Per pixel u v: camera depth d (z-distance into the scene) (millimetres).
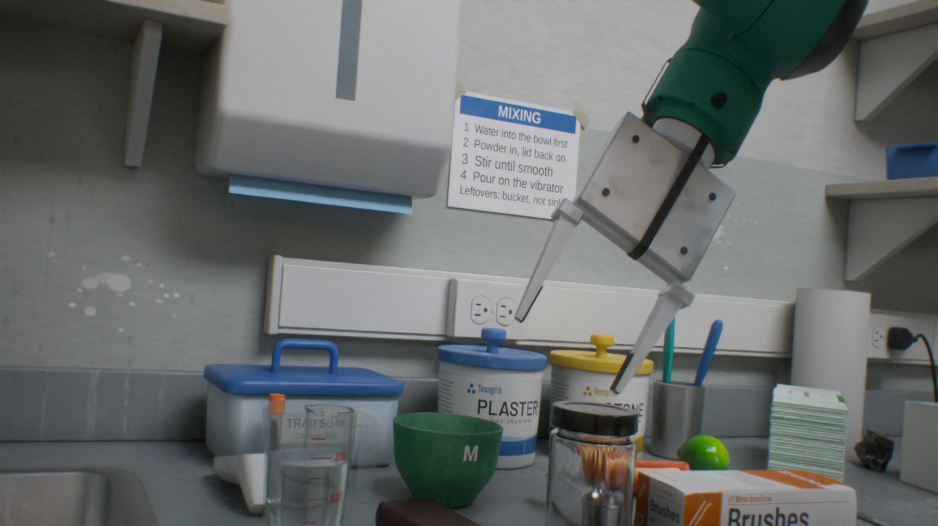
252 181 1013
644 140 735
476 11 1222
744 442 1383
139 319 1033
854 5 656
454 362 1040
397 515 713
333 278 1107
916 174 1418
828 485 844
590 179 723
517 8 1251
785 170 1489
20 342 978
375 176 1051
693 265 724
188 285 1057
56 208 991
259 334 1096
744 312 1414
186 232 1055
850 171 1559
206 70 1014
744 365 1457
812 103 1514
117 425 1006
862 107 1545
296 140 990
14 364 976
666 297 723
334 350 1017
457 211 1215
